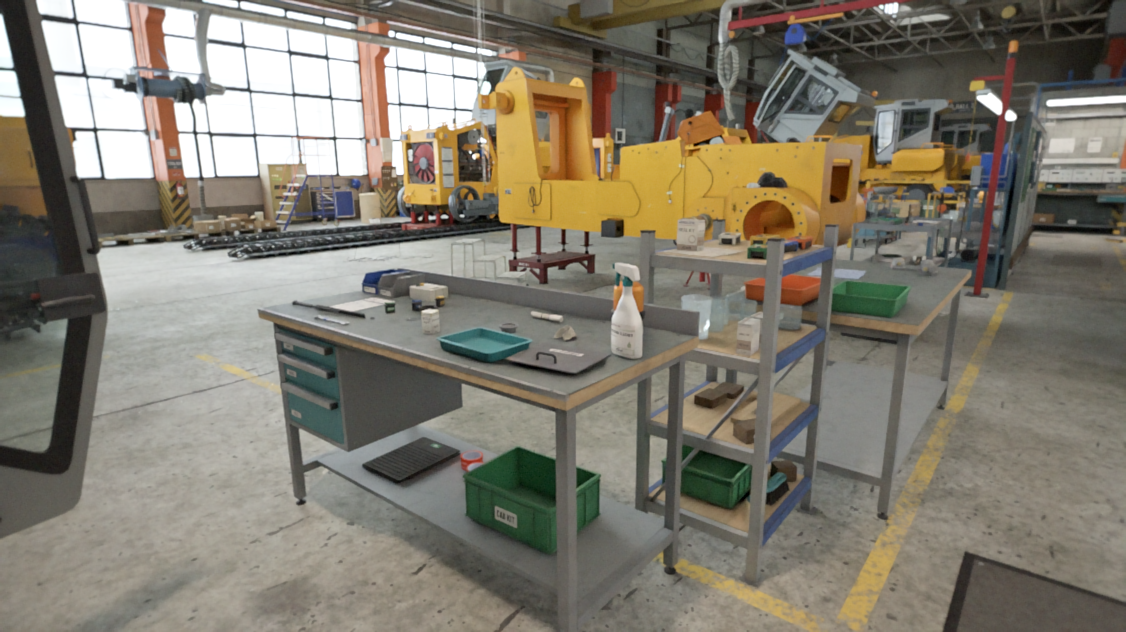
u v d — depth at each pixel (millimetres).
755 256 2019
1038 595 2048
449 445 2812
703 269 2041
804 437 2862
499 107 7277
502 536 2109
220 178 16047
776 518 2239
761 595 2068
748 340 2036
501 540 2086
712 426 2266
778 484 2358
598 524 2175
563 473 1588
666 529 2141
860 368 3839
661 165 6336
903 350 2342
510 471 2391
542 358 1705
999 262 8374
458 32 21452
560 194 7245
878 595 2062
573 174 8546
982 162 7302
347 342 2069
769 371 1952
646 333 2032
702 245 2227
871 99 13498
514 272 7455
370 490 2432
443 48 19361
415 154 14283
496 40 22870
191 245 11499
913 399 3318
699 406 2458
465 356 1798
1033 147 7486
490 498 2121
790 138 5855
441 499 2350
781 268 1894
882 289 2675
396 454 2694
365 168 19514
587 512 2158
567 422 1549
